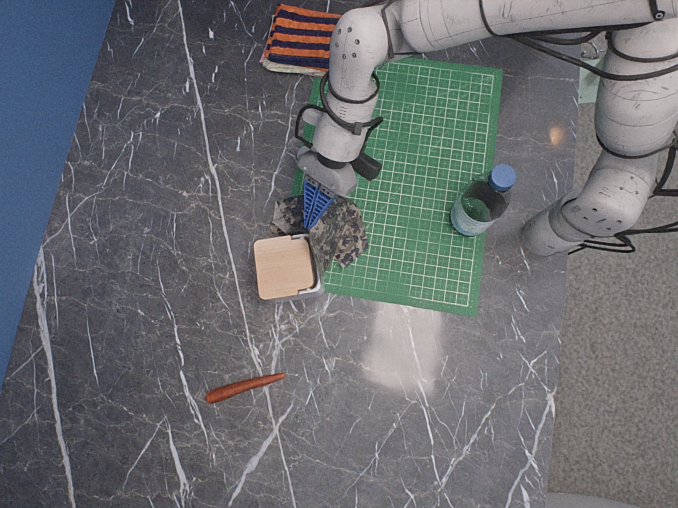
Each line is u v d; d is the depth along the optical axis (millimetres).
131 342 966
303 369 938
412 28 472
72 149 1060
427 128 1023
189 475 909
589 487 1573
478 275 955
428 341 937
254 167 1028
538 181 990
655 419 1604
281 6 1033
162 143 1051
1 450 935
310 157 683
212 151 1041
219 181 1026
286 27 1043
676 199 1754
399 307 953
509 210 981
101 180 1041
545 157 1000
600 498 1491
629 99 467
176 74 1084
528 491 873
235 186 1022
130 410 939
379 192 1000
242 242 996
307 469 900
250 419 924
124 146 1055
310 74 1061
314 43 1032
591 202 665
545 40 463
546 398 904
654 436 1594
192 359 953
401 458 896
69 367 962
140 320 974
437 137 1018
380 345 940
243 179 1024
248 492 897
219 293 977
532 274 953
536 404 903
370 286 961
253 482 900
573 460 1593
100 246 1011
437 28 456
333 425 914
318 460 903
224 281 982
